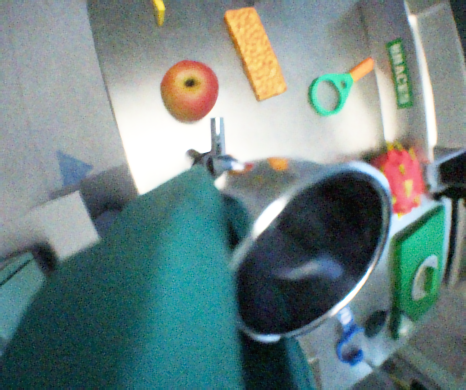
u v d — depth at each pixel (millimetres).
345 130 319
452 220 1542
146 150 246
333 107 306
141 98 234
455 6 1041
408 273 410
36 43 804
